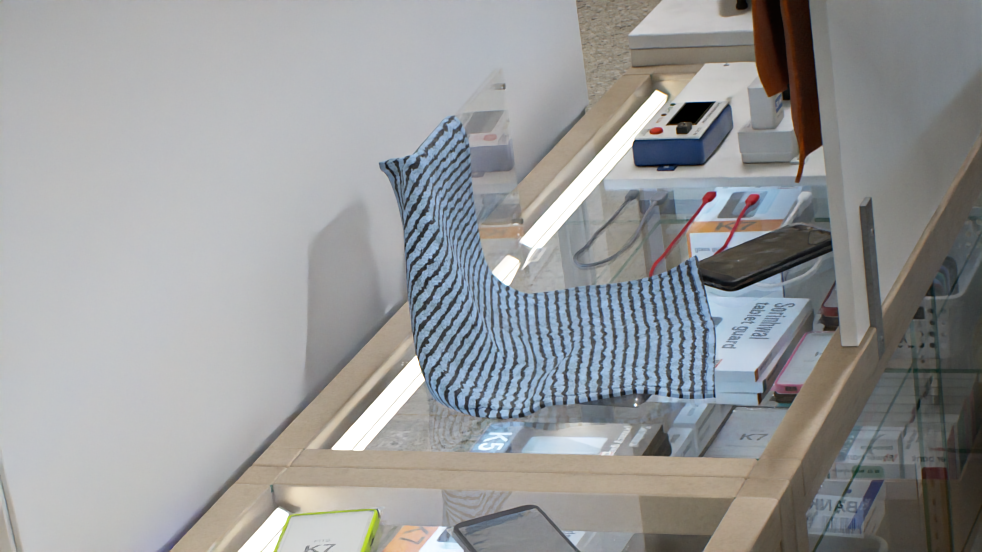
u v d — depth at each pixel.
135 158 2.433
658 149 3.091
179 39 2.502
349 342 2.854
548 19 3.364
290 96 2.714
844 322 2.573
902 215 2.732
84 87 2.349
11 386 2.253
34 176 2.278
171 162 2.494
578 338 2.681
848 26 2.522
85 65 2.349
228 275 2.602
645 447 2.834
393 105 2.943
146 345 2.459
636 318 2.720
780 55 2.648
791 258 2.777
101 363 2.387
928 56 2.827
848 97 2.527
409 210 2.622
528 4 3.301
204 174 2.553
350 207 2.849
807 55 2.599
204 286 2.558
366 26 2.875
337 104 2.814
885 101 2.658
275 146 2.686
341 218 2.829
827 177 2.519
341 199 2.828
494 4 3.201
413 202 2.620
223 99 2.584
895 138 2.699
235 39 2.603
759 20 2.558
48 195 2.299
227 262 2.599
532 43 3.316
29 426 2.280
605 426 2.898
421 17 3.007
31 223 2.276
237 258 2.618
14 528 2.270
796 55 2.550
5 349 2.243
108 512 2.404
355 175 2.858
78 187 2.344
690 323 2.654
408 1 2.973
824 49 2.468
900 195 2.723
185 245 2.522
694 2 3.594
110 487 2.406
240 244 2.623
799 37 2.577
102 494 2.394
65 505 2.337
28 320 2.275
